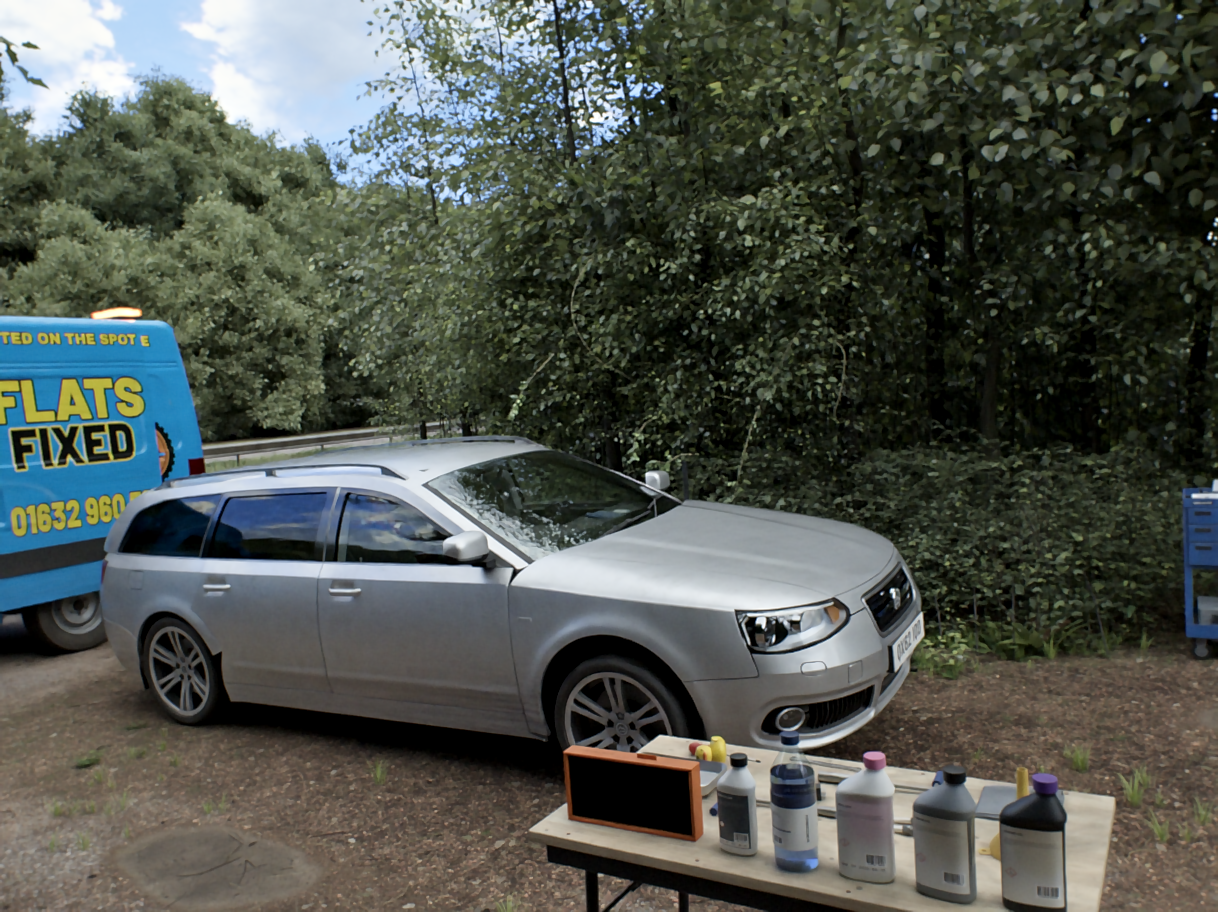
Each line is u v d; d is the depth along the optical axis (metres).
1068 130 6.367
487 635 4.332
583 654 4.512
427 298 12.134
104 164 45.494
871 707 4.125
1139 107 5.634
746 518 4.957
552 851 2.041
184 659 5.545
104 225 42.811
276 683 5.138
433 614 4.487
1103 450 8.385
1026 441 8.527
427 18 13.821
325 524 4.972
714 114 8.779
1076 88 6.033
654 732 4.097
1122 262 6.139
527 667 4.239
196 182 47.902
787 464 7.968
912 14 6.681
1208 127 5.909
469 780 4.483
